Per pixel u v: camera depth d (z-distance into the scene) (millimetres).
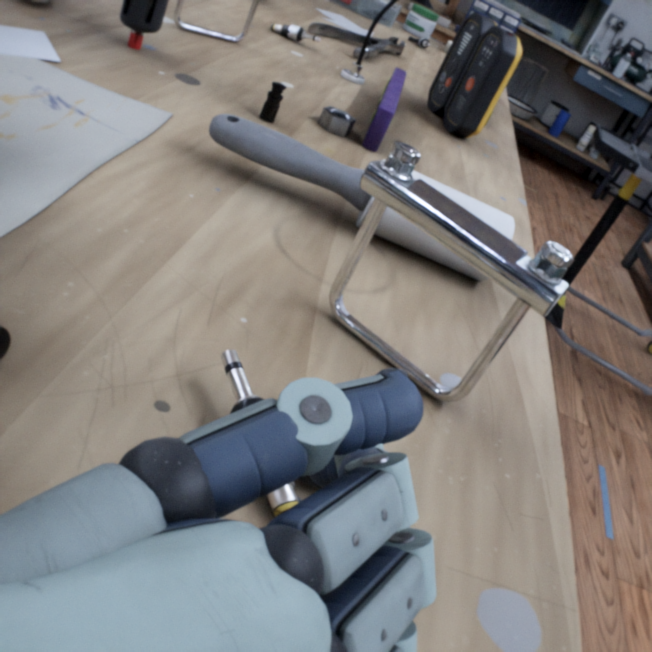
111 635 71
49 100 410
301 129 558
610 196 4948
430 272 431
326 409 112
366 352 326
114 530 84
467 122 736
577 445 1903
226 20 791
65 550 79
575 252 3393
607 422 2087
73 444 212
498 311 426
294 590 83
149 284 299
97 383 238
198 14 762
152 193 367
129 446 221
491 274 273
